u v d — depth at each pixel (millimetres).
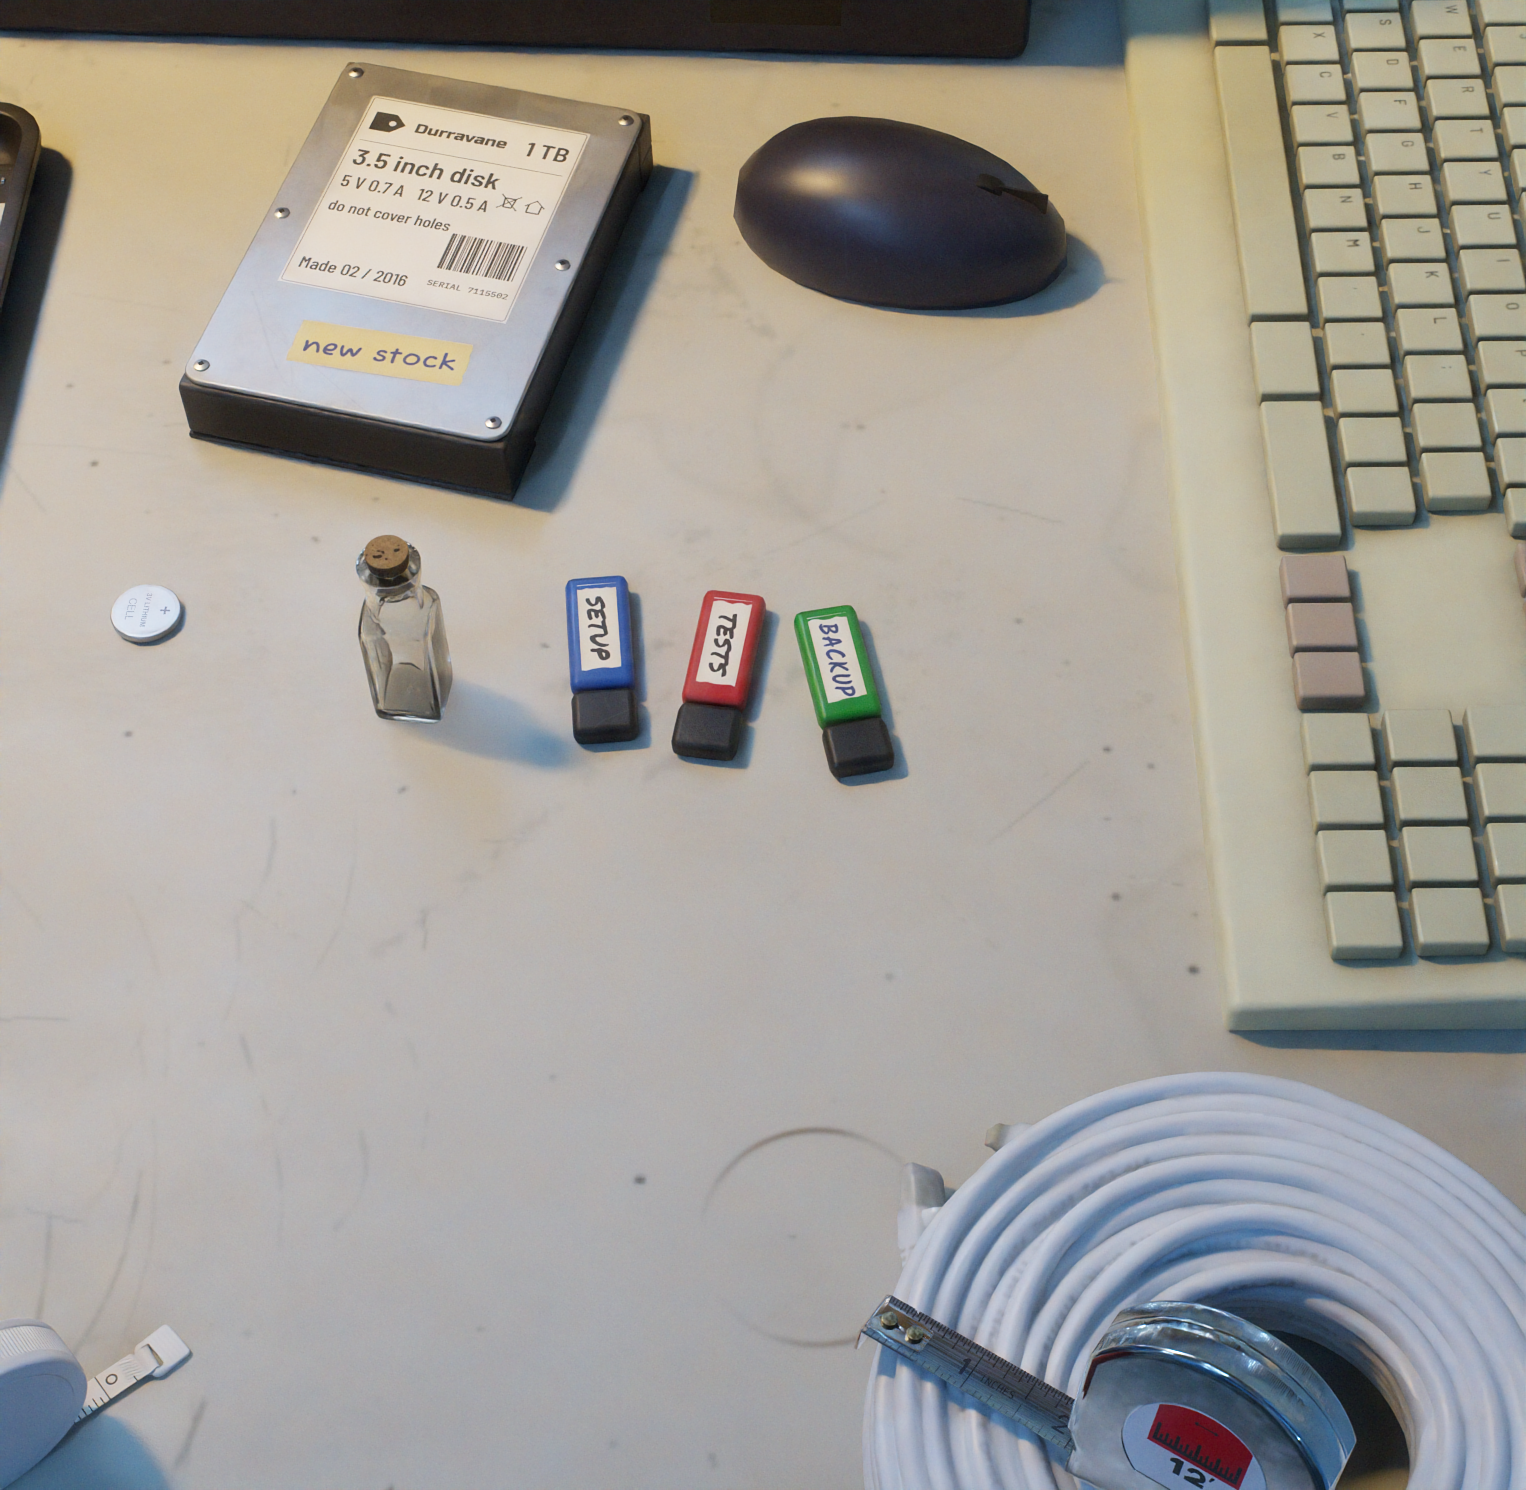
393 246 861
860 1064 723
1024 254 864
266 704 792
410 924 749
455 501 834
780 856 760
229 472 842
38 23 950
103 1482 661
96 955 744
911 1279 633
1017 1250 634
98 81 943
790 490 836
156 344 873
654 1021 731
